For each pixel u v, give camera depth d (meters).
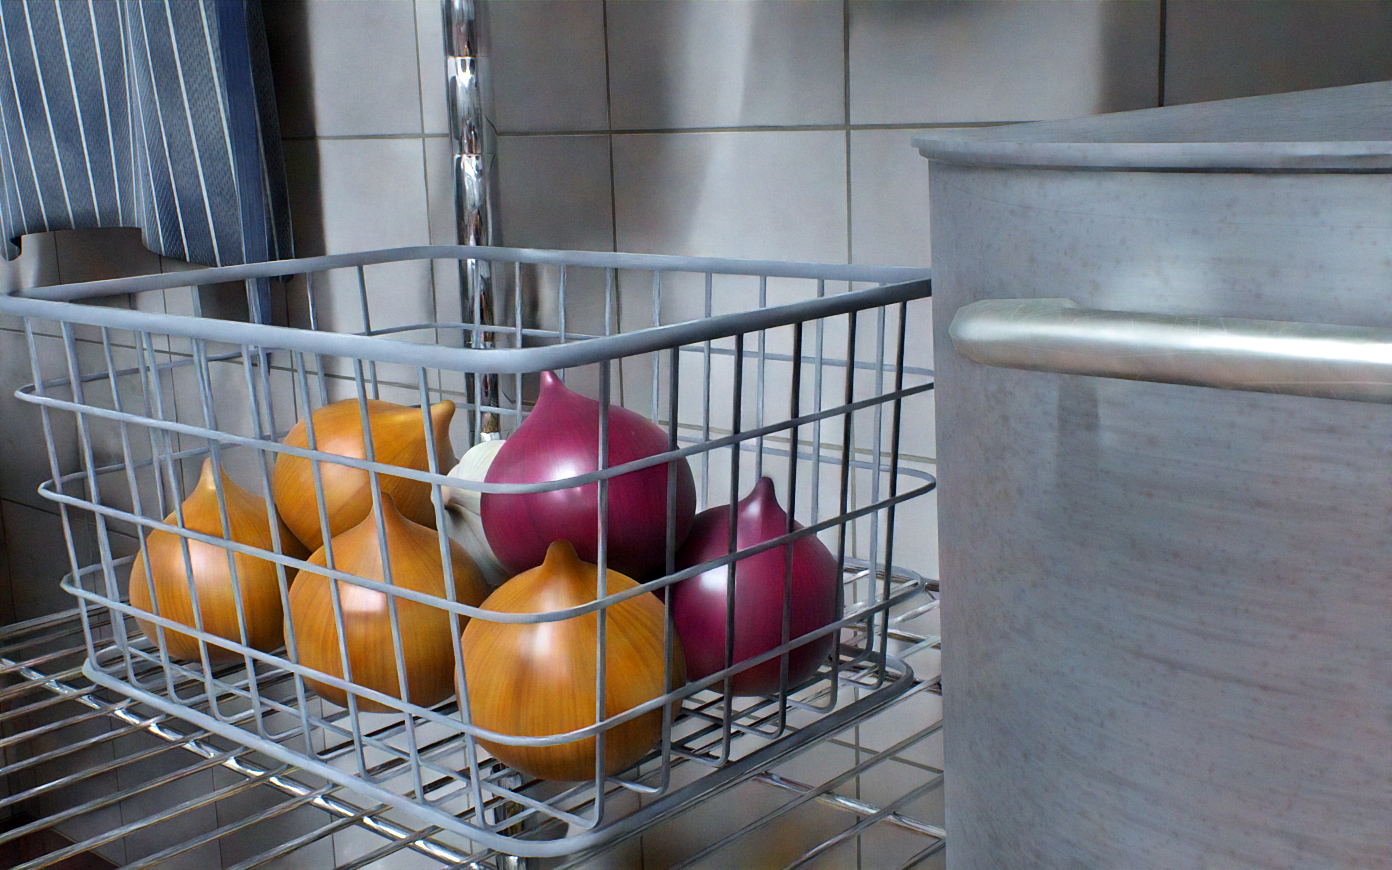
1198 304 0.266
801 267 0.608
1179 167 0.262
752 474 0.811
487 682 0.484
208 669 0.555
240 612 0.529
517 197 0.891
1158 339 0.227
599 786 0.461
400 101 0.944
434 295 0.954
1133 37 0.637
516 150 0.885
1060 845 0.314
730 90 0.777
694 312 0.818
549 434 0.531
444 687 0.554
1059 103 0.663
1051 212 0.290
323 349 0.457
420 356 0.428
